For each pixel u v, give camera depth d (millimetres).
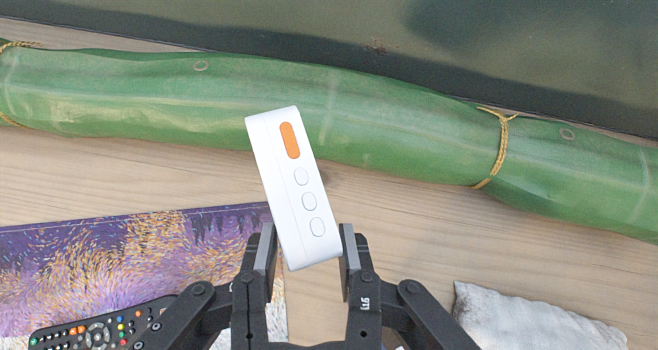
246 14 386
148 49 478
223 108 352
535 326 370
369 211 442
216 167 446
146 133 381
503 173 370
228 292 129
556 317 379
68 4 424
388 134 356
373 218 440
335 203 442
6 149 440
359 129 357
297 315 412
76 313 399
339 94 355
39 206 426
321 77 359
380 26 364
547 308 389
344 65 456
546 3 290
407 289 127
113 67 355
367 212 442
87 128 374
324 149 375
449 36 359
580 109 447
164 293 409
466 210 448
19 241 414
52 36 477
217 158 449
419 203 447
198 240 424
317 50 432
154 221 426
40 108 355
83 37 478
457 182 398
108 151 445
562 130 361
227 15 394
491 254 437
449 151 357
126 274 411
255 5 367
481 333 367
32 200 427
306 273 422
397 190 449
